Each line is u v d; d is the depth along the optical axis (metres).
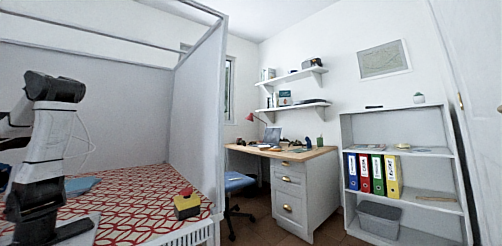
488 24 0.336
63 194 0.327
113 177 0.749
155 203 0.521
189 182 0.743
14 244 0.246
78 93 0.381
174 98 1.167
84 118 0.832
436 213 1.011
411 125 1.226
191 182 0.725
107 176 0.758
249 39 2.828
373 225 1.195
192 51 0.944
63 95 0.351
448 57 0.777
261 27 2.472
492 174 0.484
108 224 0.386
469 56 0.506
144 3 1.738
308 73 1.946
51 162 0.315
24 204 0.265
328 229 1.307
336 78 1.823
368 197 1.367
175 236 0.365
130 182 0.698
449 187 0.988
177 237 0.362
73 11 1.288
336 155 1.649
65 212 0.421
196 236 0.396
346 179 1.335
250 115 2.383
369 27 1.607
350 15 1.779
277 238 1.232
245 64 2.735
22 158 0.635
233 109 2.497
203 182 0.625
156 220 0.422
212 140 0.603
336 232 1.258
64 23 0.598
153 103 1.127
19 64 0.676
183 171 0.829
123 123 0.970
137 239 0.340
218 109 0.559
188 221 0.428
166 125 1.164
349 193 1.337
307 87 2.102
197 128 0.734
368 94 1.542
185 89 0.966
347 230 1.229
